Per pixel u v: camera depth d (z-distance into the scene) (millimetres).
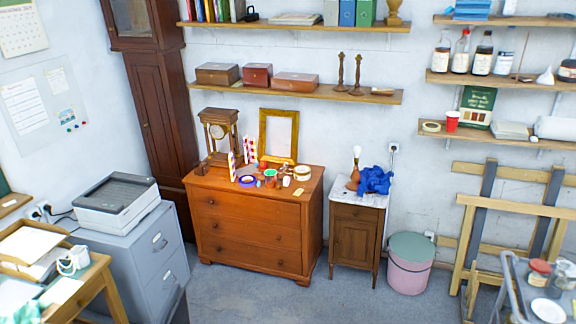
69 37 2286
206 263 2934
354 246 2562
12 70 1985
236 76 2526
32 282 1846
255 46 2476
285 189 2439
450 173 2478
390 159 2564
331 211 2473
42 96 2161
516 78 1896
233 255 2793
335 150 2662
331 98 2228
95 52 2485
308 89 2280
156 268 2411
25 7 1993
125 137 2849
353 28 2002
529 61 2033
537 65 2030
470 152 2370
